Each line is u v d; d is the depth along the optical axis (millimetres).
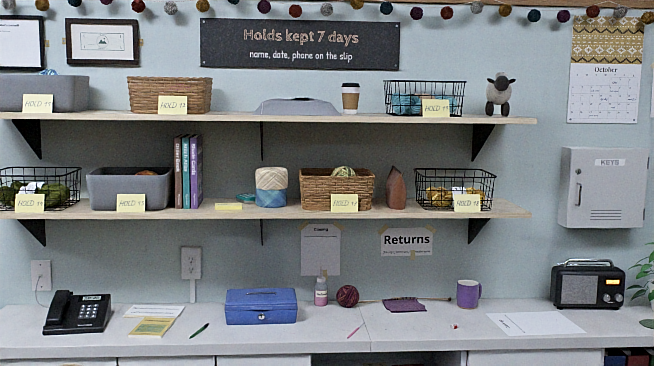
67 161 2361
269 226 2454
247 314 2233
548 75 2458
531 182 2511
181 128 2377
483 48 2424
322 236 2473
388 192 2314
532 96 2464
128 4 2302
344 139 2430
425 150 2461
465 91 2441
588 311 2430
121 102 2347
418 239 2504
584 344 2184
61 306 2181
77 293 2432
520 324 2286
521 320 2326
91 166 2371
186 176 2189
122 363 2078
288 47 2354
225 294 2478
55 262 2409
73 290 2429
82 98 2195
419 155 2462
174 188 2406
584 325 2287
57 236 2396
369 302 2496
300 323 2267
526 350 2183
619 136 2514
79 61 2298
